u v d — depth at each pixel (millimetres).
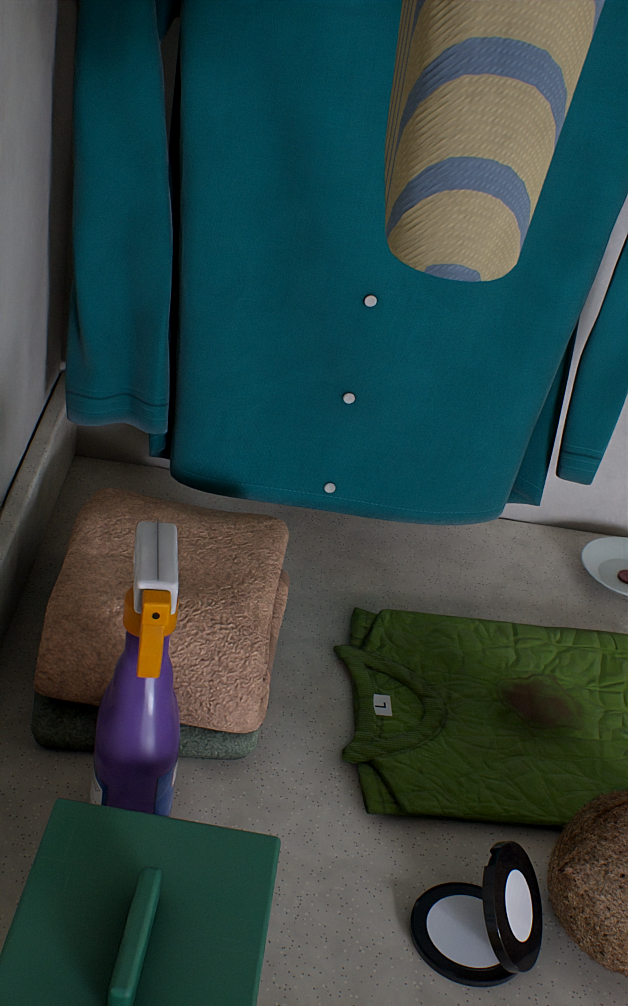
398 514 1202
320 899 902
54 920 697
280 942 868
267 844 760
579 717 1083
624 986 881
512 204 553
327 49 974
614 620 1219
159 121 1005
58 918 698
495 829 979
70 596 977
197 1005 667
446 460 1168
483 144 534
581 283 1073
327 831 953
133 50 974
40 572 1153
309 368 1131
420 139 544
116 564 1018
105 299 1089
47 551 1180
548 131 539
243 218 1053
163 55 1113
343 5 962
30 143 989
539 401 1135
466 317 1094
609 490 1319
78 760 975
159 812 860
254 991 679
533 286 1079
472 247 560
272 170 1036
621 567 1284
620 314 1089
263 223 1060
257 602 997
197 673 947
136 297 1093
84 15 978
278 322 1110
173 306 1113
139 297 1092
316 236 1055
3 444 1051
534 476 1205
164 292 1080
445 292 1083
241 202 1046
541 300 1082
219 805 959
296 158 1024
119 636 958
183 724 981
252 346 1116
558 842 883
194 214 1042
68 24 1071
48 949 682
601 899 839
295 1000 834
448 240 559
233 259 1067
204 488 1185
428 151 543
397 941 882
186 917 710
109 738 834
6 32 867
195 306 1085
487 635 1150
